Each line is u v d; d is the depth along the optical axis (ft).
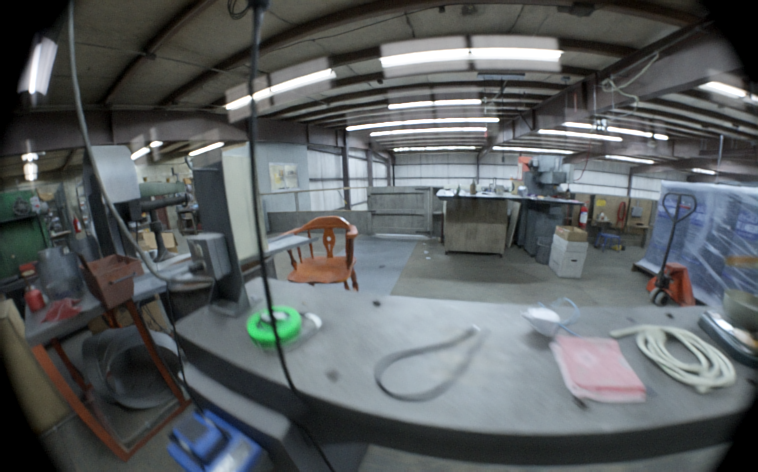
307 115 19.705
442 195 8.371
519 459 0.832
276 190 20.786
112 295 1.922
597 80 7.382
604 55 5.747
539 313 1.368
